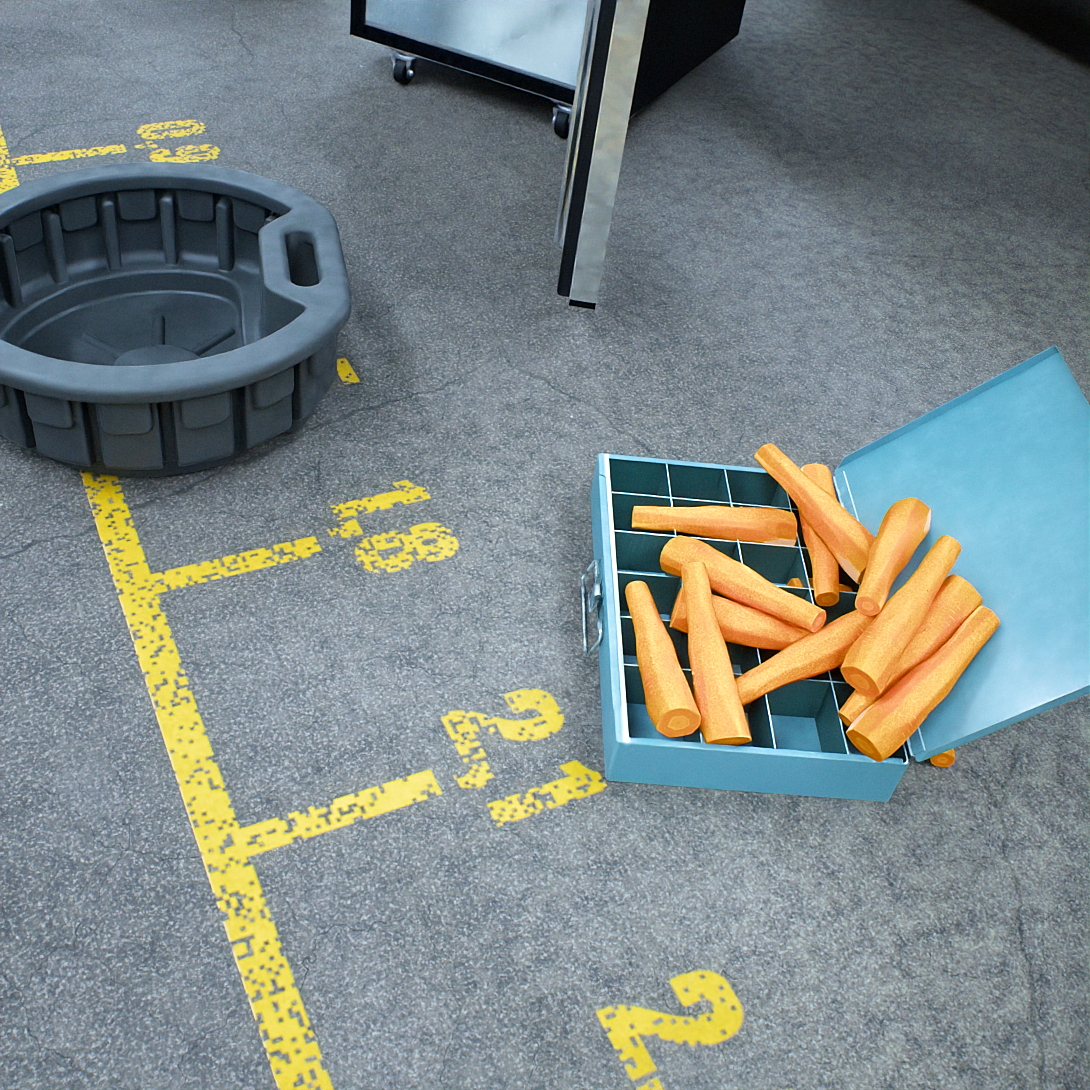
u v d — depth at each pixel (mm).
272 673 1087
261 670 1089
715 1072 849
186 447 1209
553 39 2051
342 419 1370
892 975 917
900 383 1526
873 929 946
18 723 1020
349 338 1490
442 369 1459
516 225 1740
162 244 1517
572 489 1314
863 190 1932
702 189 1879
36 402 1153
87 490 1243
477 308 1566
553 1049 853
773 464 1187
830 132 2091
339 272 1303
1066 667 962
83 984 856
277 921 908
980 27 2600
